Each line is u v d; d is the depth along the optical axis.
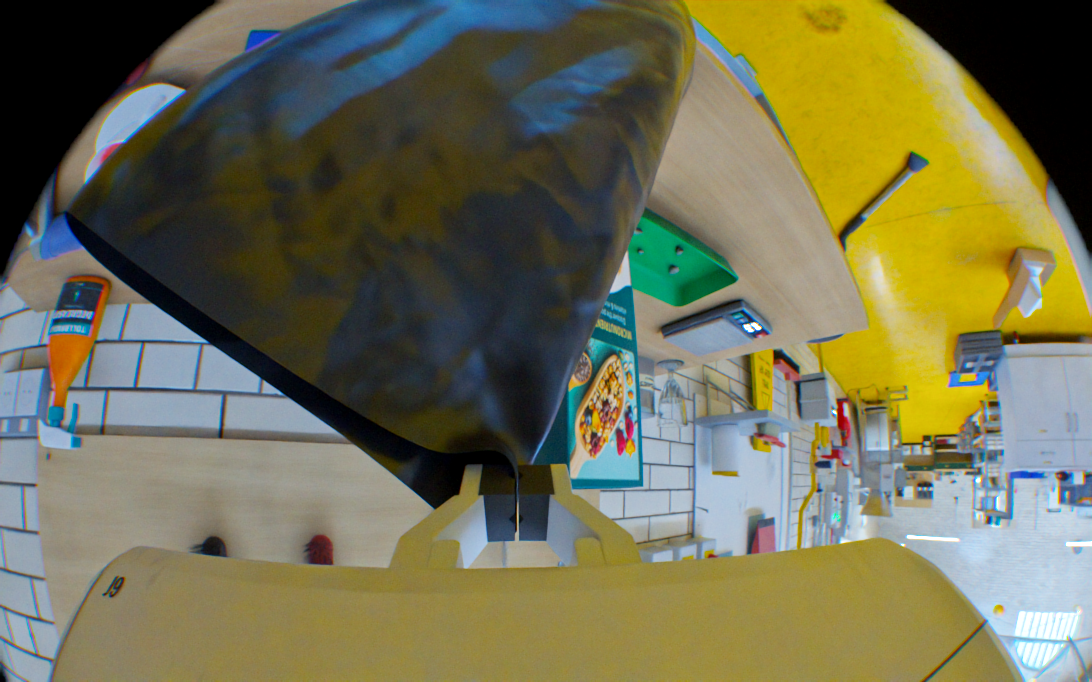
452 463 0.102
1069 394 0.712
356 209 0.064
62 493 0.245
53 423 0.190
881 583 0.052
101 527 0.301
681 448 1.199
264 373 0.072
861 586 0.051
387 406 0.079
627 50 0.073
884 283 1.362
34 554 0.186
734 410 1.444
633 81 0.080
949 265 0.973
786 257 0.345
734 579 0.054
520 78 0.070
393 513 0.617
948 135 0.329
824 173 0.818
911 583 0.050
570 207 0.091
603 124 0.084
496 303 0.093
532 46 0.066
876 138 0.554
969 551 5.703
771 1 0.233
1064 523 2.933
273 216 0.051
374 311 0.074
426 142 0.068
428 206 0.075
